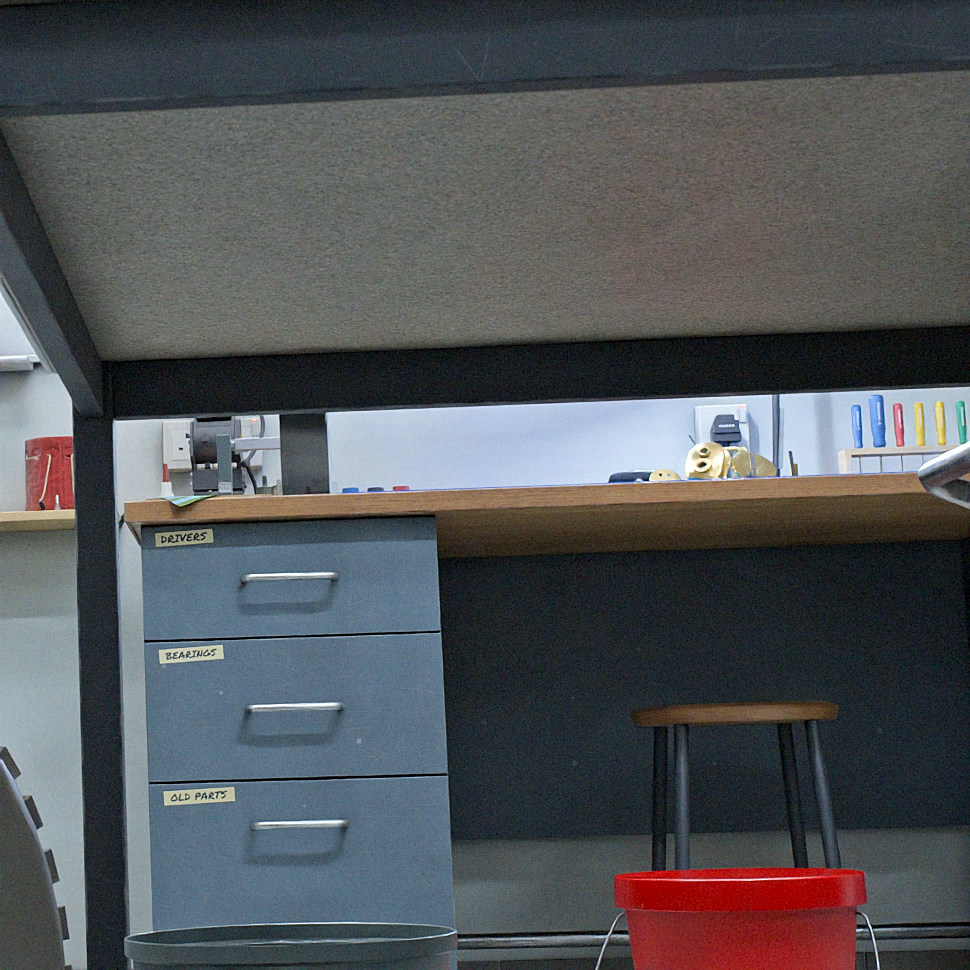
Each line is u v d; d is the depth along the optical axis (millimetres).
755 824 3876
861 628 3908
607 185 1485
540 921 3906
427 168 1430
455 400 2028
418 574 3279
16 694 4024
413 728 3250
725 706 3420
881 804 3866
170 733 3274
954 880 3865
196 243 1612
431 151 1391
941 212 1585
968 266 1762
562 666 3936
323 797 3246
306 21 1094
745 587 3931
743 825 3878
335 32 1093
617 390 2019
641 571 3948
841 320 1963
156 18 1100
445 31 1089
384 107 1297
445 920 3210
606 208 1546
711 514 3407
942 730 3875
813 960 2553
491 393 2027
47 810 3993
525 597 3956
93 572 2023
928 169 1468
